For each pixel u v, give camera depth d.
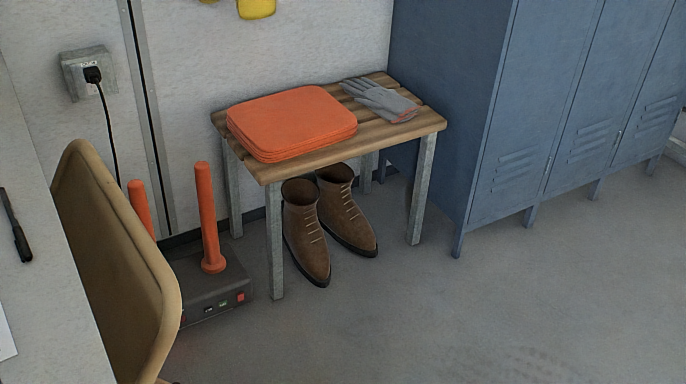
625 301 1.745
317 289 1.732
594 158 1.935
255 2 1.389
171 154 1.649
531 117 1.632
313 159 1.467
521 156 1.714
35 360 0.581
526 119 1.626
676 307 1.736
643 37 1.691
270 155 1.432
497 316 1.683
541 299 1.738
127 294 0.806
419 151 1.693
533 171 1.791
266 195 1.479
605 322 1.682
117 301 0.822
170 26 1.446
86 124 1.477
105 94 1.395
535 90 1.574
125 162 1.591
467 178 1.678
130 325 0.791
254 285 1.734
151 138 1.587
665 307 1.734
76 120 1.458
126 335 0.796
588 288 1.779
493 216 1.821
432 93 1.704
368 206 2.025
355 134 1.556
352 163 2.033
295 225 1.772
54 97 1.400
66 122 1.448
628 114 1.890
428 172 1.722
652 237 1.964
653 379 1.544
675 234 1.980
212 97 1.615
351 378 1.509
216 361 1.531
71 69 1.323
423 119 1.629
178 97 1.563
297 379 1.501
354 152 1.515
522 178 1.776
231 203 1.788
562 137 1.768
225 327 1.615
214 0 1.435
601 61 1.652
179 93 1.558
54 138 1.456
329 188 1.824
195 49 1.512
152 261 0.761
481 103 1.537
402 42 1.757
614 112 1.838
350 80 1.779
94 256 0.884
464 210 1.733
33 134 1.424
